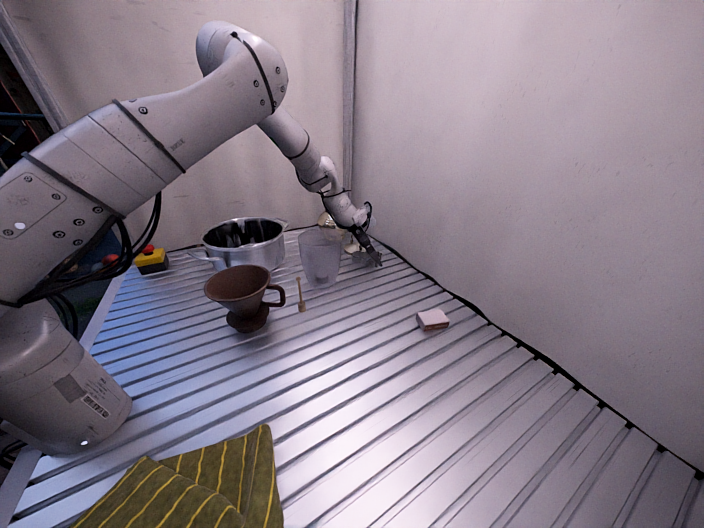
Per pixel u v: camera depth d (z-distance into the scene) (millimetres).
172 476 316
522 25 408
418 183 718
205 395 427
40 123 5767
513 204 505
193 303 633
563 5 365
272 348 517
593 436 388
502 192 514
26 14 519
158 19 607
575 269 435
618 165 357
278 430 382
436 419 403
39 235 233
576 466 354
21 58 521
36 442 327
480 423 400
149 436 371
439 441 376
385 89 738
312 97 859
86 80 595
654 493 331
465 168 570
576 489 332
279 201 974
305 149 496
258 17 685
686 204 316
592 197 390
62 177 229
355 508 309
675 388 356
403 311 628
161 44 630
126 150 252
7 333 276
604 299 412
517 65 428
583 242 415
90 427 345
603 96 350
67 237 249
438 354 515
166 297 654
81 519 293
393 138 765
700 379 333
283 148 482
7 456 363
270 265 743
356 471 341
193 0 615
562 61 385
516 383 463
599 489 332
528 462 356
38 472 332
